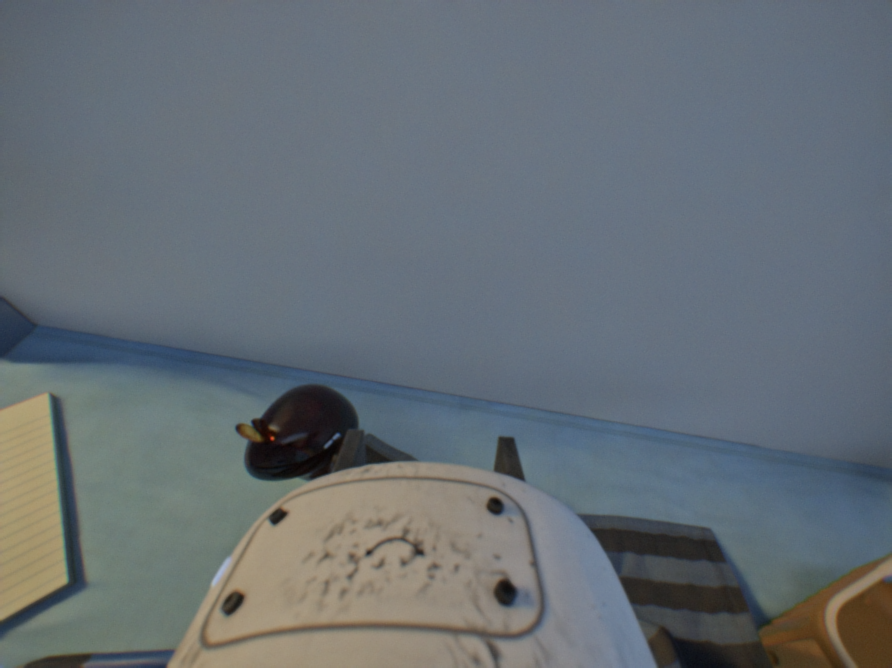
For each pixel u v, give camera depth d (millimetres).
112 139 182
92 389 295
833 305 194
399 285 228
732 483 286
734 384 253
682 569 244
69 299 292
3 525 227
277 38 140
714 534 261
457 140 159
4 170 206
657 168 155
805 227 165
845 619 232
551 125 149
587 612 51
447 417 303
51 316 315
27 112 178
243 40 142
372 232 201
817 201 156
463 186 174
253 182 188
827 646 162
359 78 146
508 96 144
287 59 145
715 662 211
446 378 299
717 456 299
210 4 135
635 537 255
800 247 172
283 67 147
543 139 153
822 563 255
